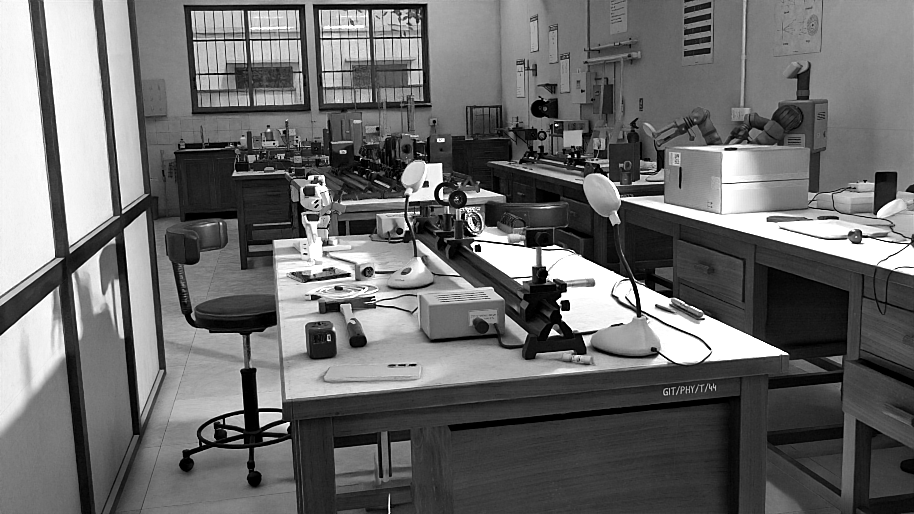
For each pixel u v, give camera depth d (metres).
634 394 1.611
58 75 2.778
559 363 1.612
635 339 1.632
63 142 2.785
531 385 1.537
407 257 2.777
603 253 4.899
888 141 4.738
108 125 3.518
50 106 2.535
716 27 6.435
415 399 1.498
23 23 2.407
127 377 3.668
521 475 1.630
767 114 5.854
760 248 3.058
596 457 1.655
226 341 5.323
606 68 8.529
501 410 1.563
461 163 11.890
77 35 3.108
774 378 3.858
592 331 1.808
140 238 4.272
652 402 1.621
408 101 11.862
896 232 2.953
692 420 1.685
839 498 2.722
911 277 2.300
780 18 5.636
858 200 3.458
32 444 2.235
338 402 1.472
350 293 2.228
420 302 1.854
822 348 3.210
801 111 4.592
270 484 3.281
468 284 2.336
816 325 3.230
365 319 1.988
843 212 3.503
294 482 3.292
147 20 11.268
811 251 2.717
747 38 6.036
